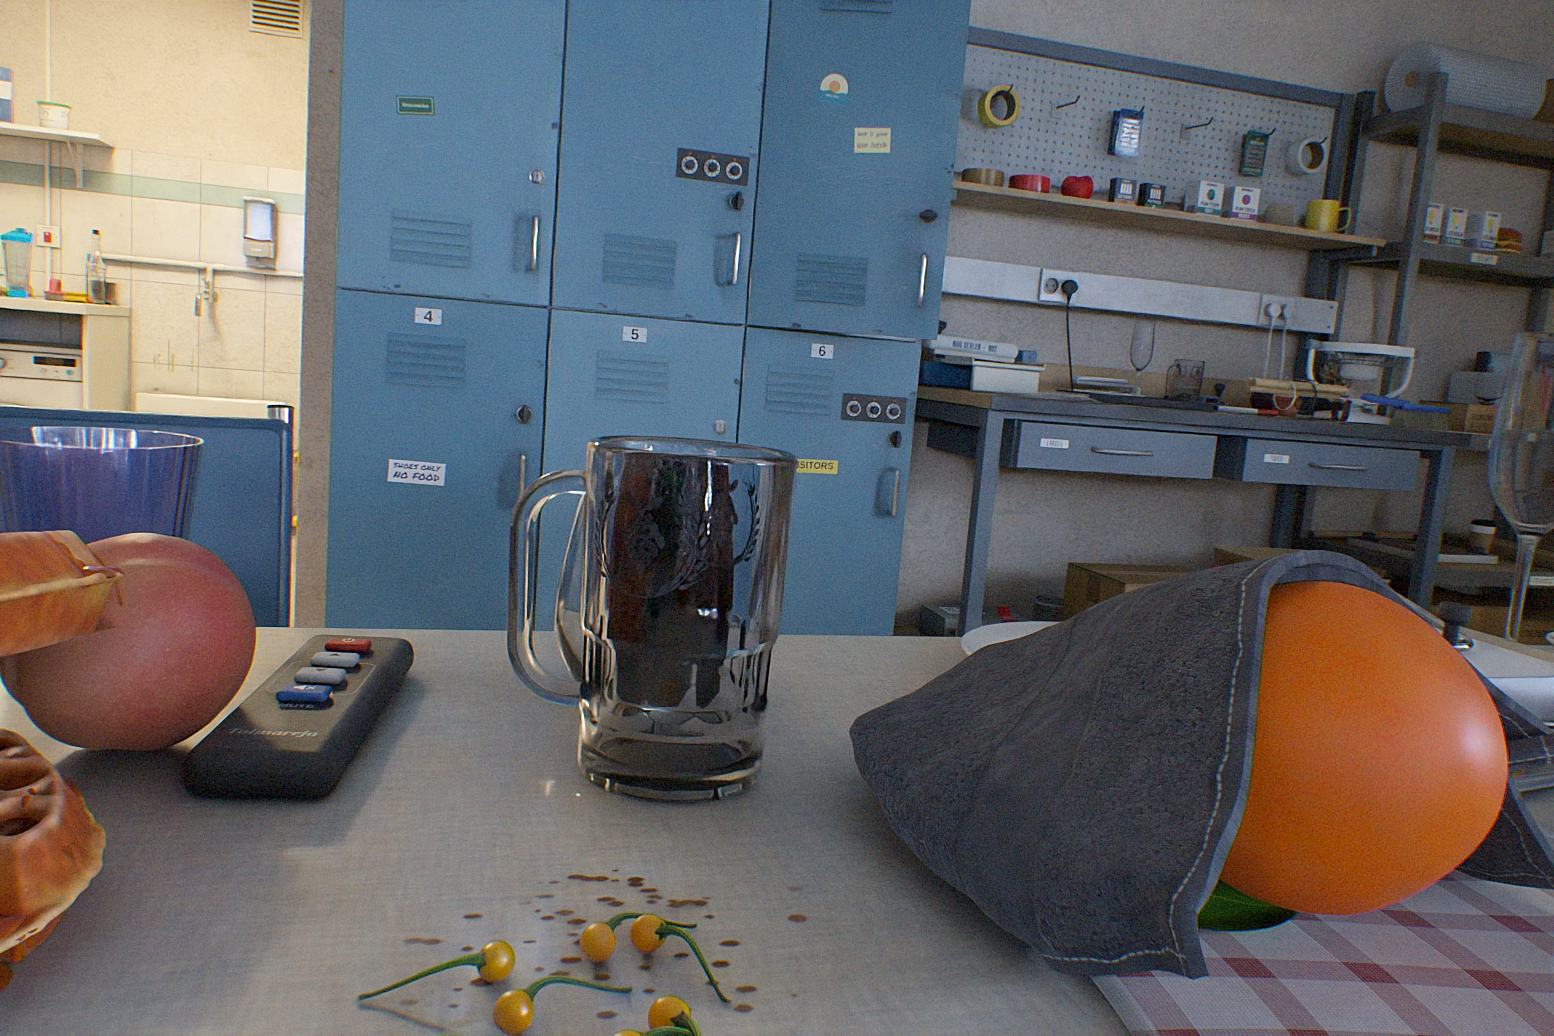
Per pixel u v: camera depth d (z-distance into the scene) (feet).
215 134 15.443
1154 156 10.463
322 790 1.272
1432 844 1.002
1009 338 10.479
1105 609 1.299
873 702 1.835
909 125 7.930
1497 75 10.473
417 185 7.504
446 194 7.561
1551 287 11.745
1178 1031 0.957
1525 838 1.222
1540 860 1.223
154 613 1.264
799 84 7.994
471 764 1.426
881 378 8.595
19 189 14.899
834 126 7.997
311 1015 0.885
